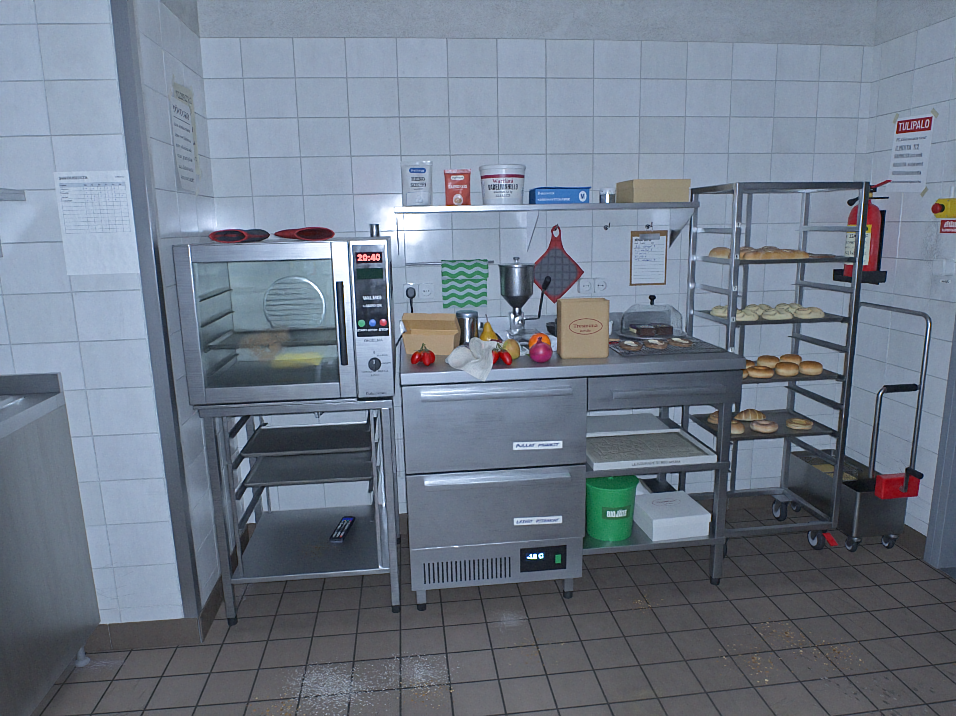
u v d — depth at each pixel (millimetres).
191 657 2130
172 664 2096
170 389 2034
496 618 2319
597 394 2226
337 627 2284
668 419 2922
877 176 2811
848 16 2748
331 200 2659
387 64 2581
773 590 2447
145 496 2085
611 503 2405
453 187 2544
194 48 2414
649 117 2738
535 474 2258
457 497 2242
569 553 2363
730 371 2265
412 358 2249
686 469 2375
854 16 2750
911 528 2692
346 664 2087
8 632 1648
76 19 1796
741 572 2581
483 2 2576
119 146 1874
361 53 2562
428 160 2672
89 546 2096
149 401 2028
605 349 2302
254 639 2222
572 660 2084
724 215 2858
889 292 2775
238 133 2569
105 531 2093
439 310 2798
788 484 3101
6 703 1621
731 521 3023
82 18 1798
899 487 2564
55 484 1913
